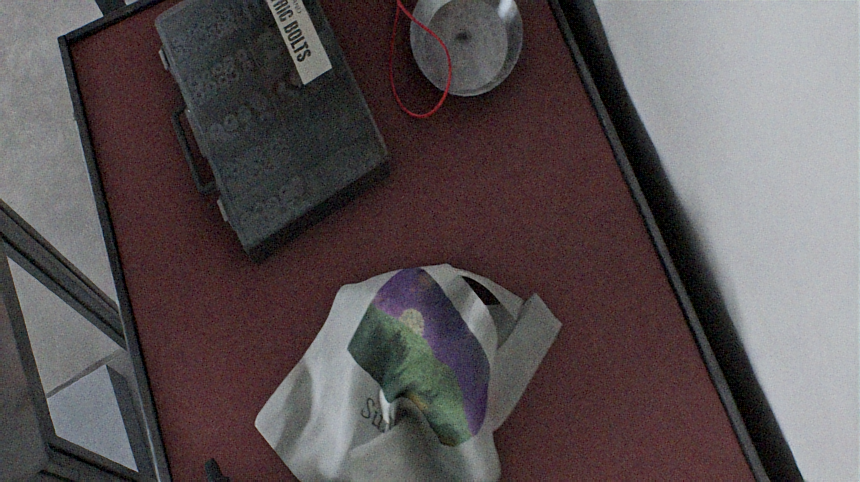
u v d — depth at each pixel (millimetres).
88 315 1558
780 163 759
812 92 679
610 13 1027
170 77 1061
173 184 1019
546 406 934
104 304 1577
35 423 1060
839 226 701
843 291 725
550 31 1071
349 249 991
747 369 963
